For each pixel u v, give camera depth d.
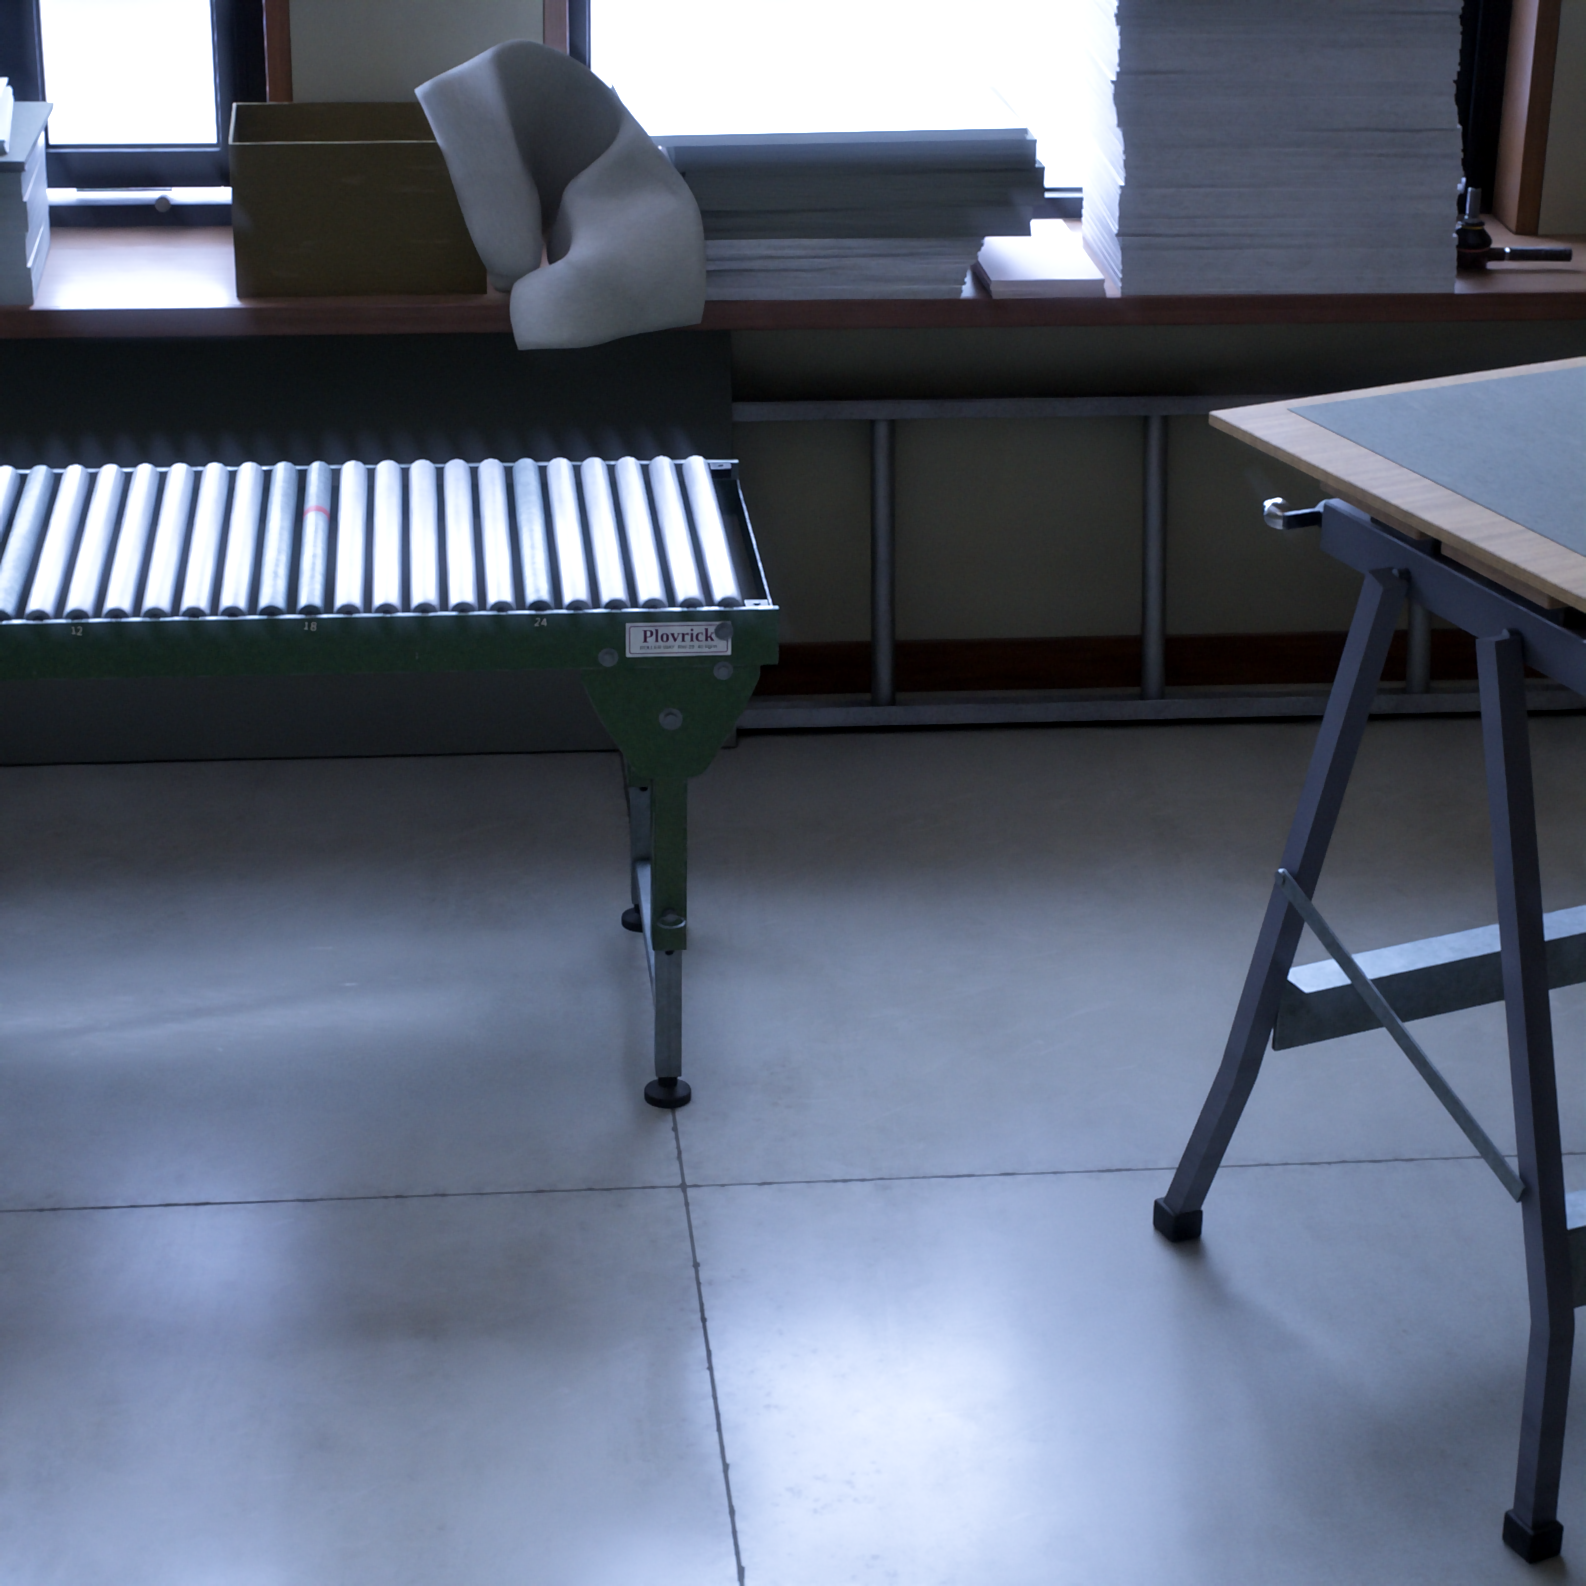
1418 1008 3.242
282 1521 2.899
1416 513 2.764
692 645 3.358
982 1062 3.659
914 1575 2.847
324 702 4.350
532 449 4.333
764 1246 3.313
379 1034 3.693
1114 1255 3.309
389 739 4.365
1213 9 4.056
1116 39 4.079
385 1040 3.681
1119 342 4.448
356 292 4.091
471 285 4.103
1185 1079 3.632
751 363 4.409
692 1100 3.572
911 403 4.385
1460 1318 3.218
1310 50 4.085
